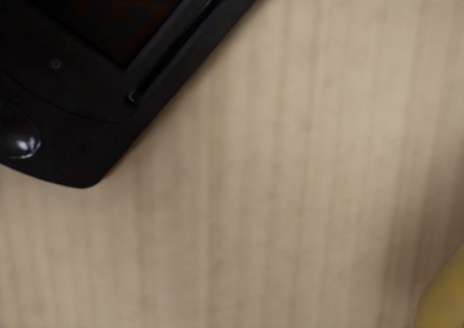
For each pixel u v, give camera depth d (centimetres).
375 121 15.8
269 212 16.2
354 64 14.9
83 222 15.0
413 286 18.6
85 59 12.6
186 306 16.9
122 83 13.0
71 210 14.8
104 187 14.8
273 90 14.7
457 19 15.1
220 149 15.1
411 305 18.9
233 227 16.1
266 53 14.3
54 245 15.1
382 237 17.5
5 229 14.6
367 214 17.0
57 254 15.2
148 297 16.4
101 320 16.4
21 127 13.1
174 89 13.4
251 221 16.2
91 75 12.8
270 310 17.6
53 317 16.0
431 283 9.6
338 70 14.9
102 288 16.0
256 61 14.3
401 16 14.7
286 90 14.8
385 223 17.3
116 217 15.2
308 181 16.1
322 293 17.8
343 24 14.4
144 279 16.2
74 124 13.2
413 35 15.0
